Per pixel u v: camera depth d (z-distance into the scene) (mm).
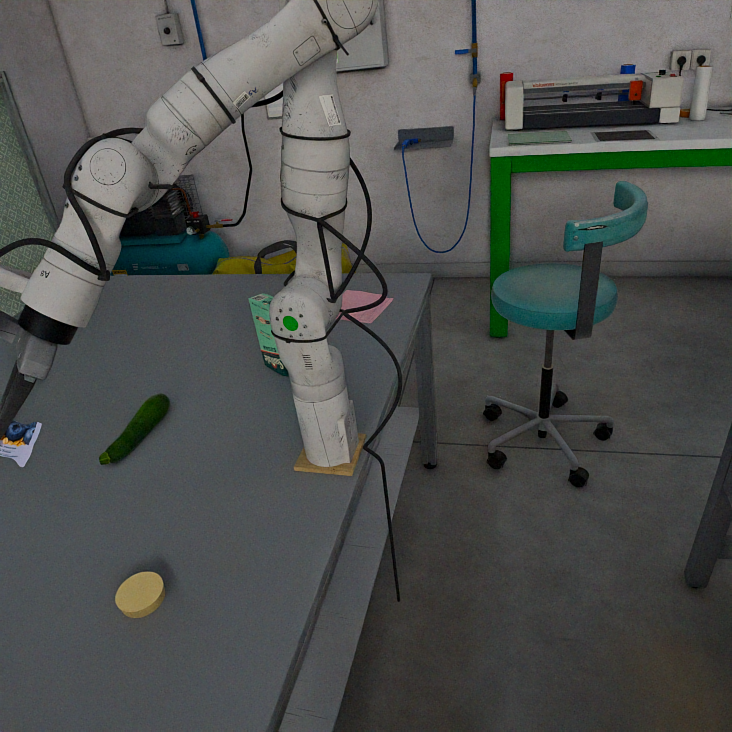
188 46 3020
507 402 2135
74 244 589
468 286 3293
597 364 2472
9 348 1566
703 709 1237
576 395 2300
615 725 1236
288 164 720
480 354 2648
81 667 716
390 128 3039
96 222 587
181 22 2958
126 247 3304
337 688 1153
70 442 1149
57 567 866
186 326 1554
